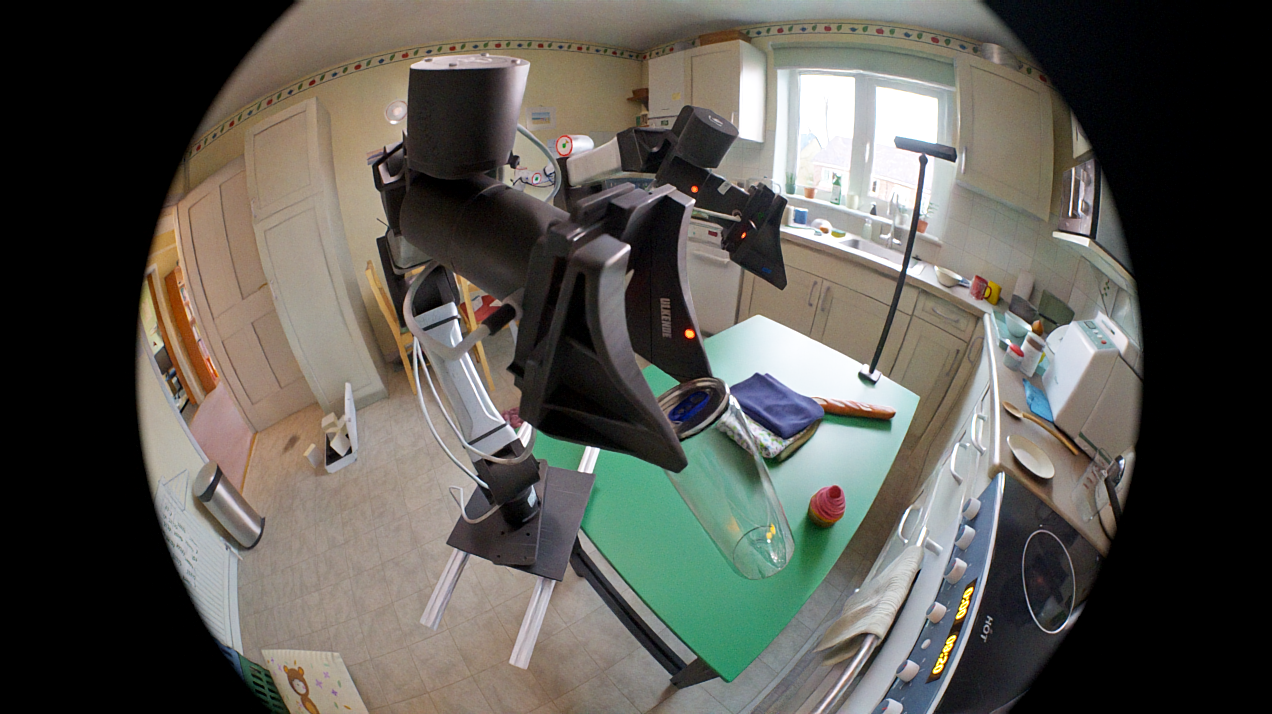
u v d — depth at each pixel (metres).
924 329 1.188
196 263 0.672
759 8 1.169
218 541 0.542
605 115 2.450
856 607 0.438
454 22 1.099
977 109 0.618
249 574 0.624
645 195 0.143
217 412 1.530
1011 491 0.269
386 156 0.136
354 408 1.663
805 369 0.840
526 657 0.302
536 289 0.128
